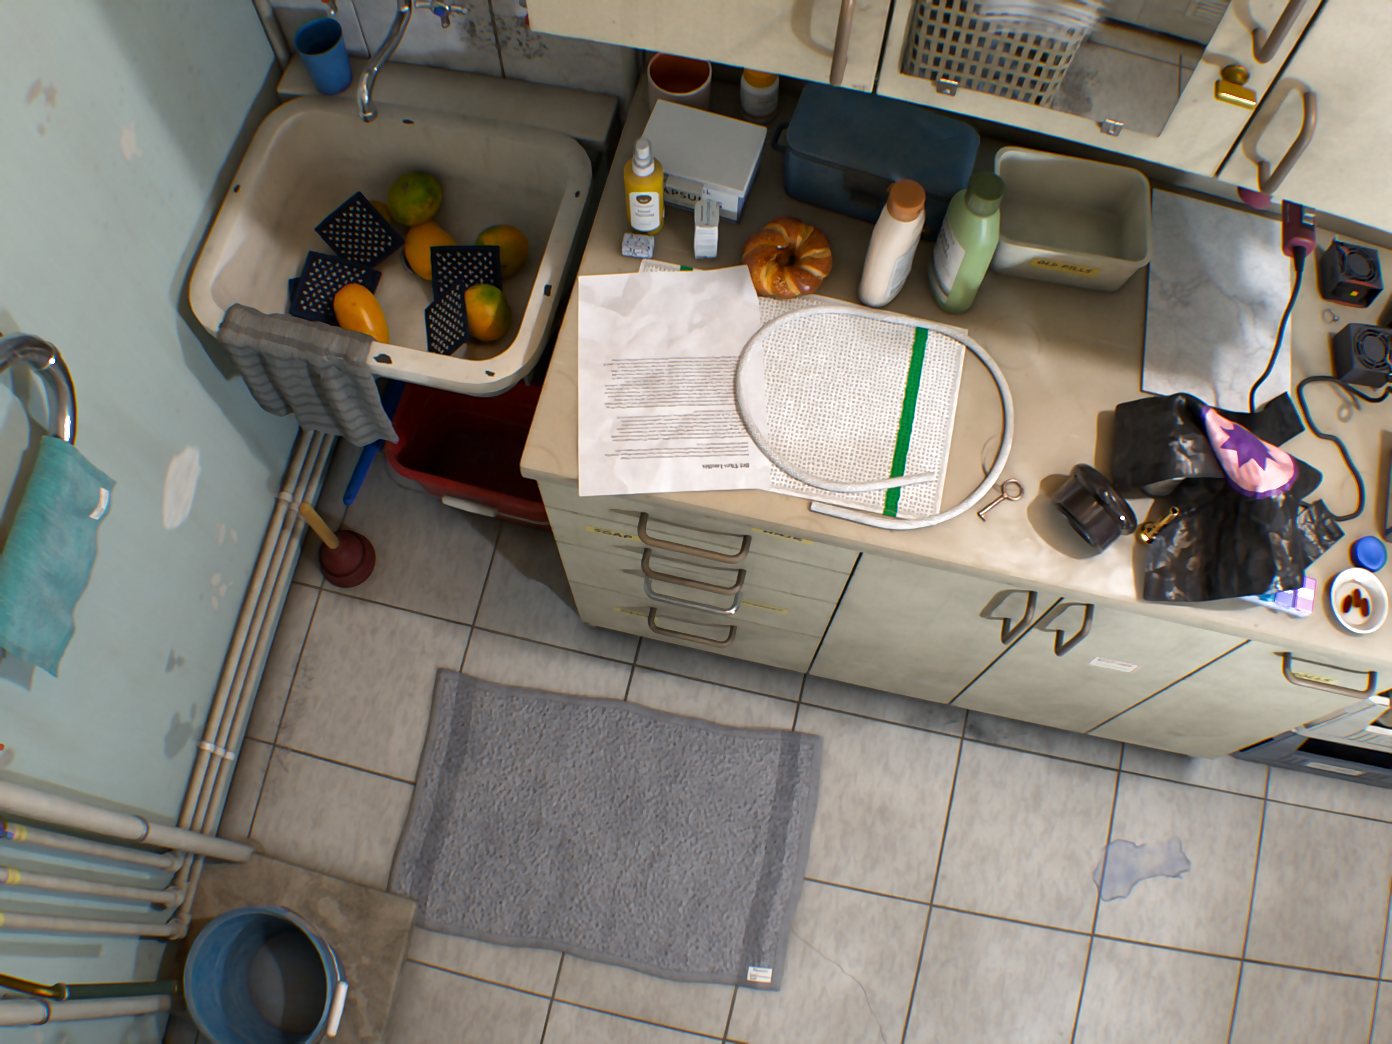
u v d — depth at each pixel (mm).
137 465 1599
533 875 2102
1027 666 1771
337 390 1611
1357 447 1426
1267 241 1509
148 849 1844
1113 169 1440
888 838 2137
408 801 2147
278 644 2233
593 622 2126
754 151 1448
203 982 1836
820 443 1414
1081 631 1452
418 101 1661
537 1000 2042
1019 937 2082
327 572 2233
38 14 1127
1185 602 1362
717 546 1574
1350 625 1341
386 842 2124
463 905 2084
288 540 2142
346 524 2307
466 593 2268
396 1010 2031
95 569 1539
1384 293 1498
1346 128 868
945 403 1432
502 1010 2036
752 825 2134
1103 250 1501
